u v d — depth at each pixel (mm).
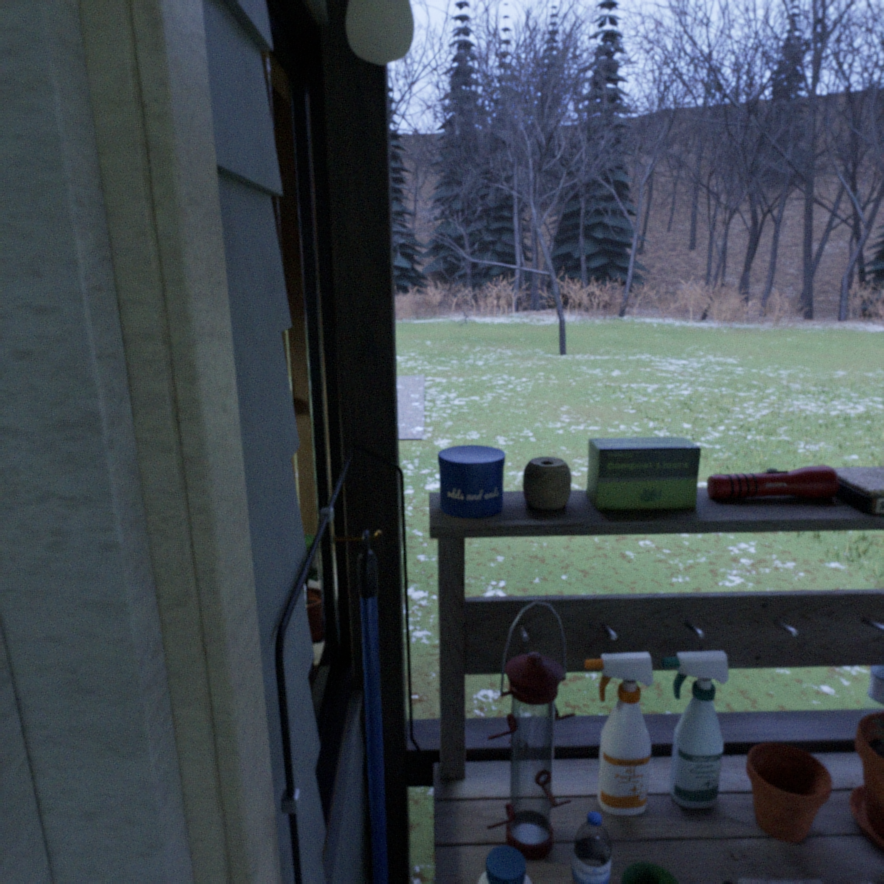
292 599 578
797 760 1104
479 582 4655
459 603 1099
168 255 314
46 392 290
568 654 1143
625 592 4490
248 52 524
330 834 894
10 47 256
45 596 315
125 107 290
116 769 340
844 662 1158
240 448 399
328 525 1197
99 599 316
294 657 634
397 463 1100
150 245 306
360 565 864
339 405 1065
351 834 1027
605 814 1110
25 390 290
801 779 1095
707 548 5160
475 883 989
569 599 1117
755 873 1000
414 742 1220
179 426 336
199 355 330
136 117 292
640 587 4556
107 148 294
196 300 327
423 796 2791
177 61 307
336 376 1127
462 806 1129
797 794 1099
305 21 881
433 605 4349
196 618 357
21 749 329
